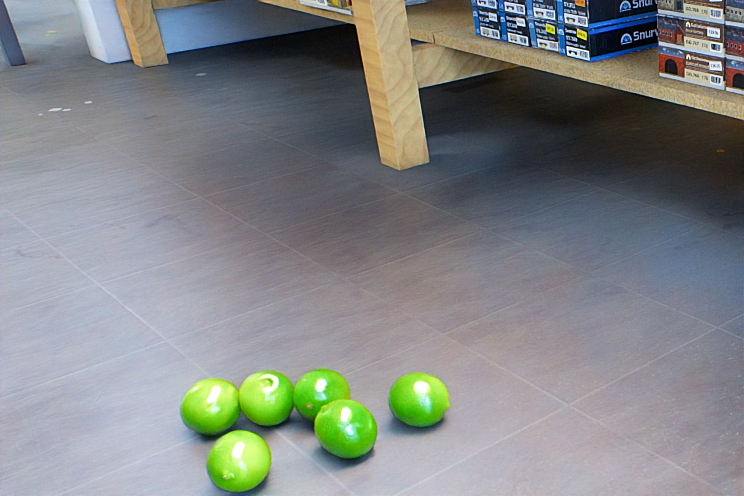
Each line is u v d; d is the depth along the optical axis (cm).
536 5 142.1
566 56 141.6
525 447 90.0
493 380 100.6
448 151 168.1
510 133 176.8
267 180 156.3
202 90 207.7
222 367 103.9
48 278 124.5
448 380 100.8
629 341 107.5
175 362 105.0
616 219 139.3
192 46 243.1
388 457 89.0
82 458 89.6
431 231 136.4
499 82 209.7
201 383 90.9
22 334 111.2
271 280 123.0
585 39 137.0
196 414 89.7
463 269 125.0
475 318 112.9
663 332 109.2
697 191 148.8
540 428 92.7
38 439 92.4
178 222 140.9
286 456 89.4
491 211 142.8
